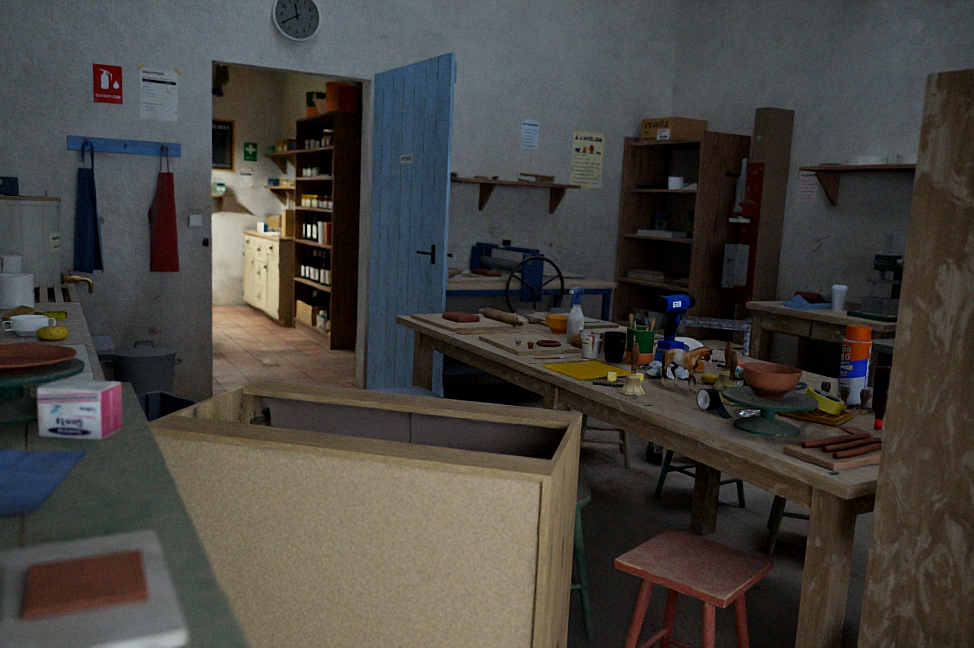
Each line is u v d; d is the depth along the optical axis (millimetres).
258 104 9350
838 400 2359
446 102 4400
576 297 3451
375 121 5241
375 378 5389
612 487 3925
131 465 1268
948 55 4510
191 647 771
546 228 6103
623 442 4215
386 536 1662
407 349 4939
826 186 5097
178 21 4694
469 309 5894
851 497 1787
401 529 1652
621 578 2959
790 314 4795
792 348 5511
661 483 3786
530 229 6038
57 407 1383
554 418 1974
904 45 4737
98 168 4612
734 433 2148
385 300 5201
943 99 1542
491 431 2096
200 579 907
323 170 8026
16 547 965
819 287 5305
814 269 5335
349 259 7063
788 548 3299
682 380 2798
